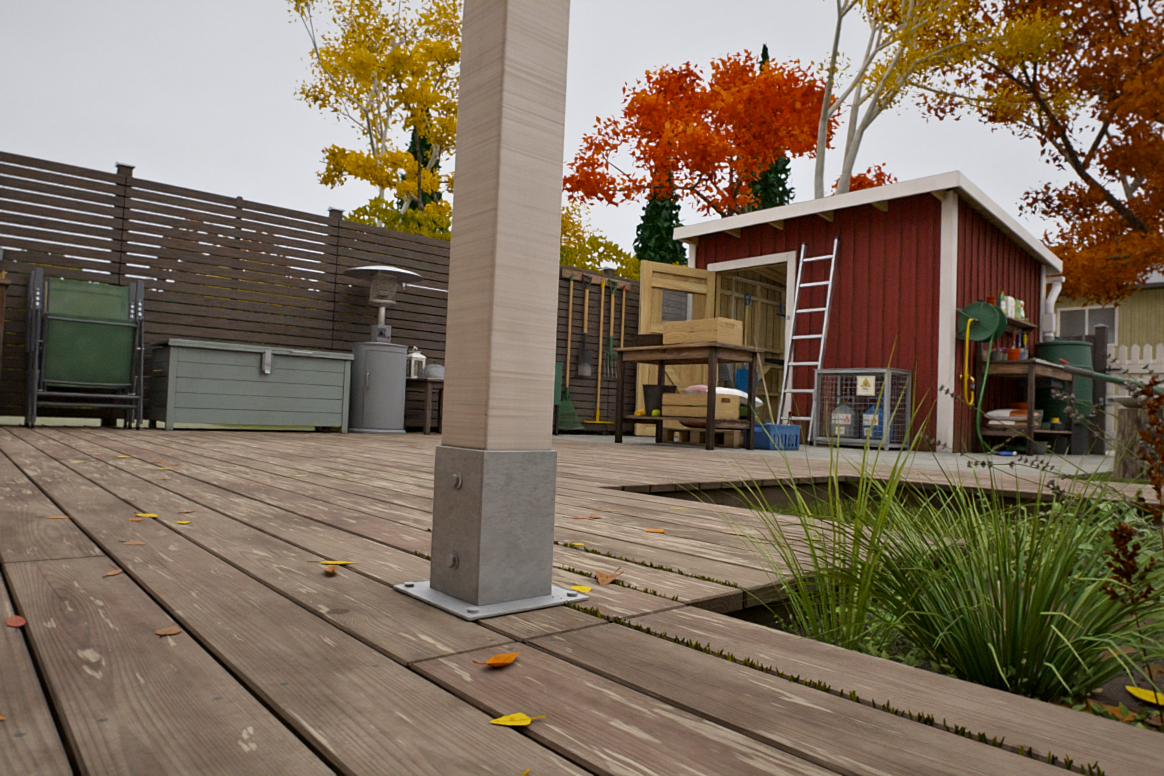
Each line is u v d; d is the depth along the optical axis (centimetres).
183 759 44.2
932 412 690.0
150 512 139.6
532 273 86.6
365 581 92.8
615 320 834.6
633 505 184.4
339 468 255.6
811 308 790.6
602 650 69.4
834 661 68.4
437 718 52.2
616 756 47.6
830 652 71.1
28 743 44.8
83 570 90.6
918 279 705.8
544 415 87.8
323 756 46.5
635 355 596.2
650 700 57.4
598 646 70.6
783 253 814.3
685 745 49.6
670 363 631.9
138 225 524.9
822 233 782.4
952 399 681.2
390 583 92.4
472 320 85.6
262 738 47.7
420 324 674.6
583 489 218.5
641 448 520.7
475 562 82.0
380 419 589.6
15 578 84.8
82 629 67.7
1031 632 85.3
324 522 137.5
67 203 496.0
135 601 78.1
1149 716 75.8
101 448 299.7
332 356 558.9
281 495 173.8
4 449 270.9
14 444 298.8
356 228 633.7
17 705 50.2
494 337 83.1
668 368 848.6
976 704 58.5
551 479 88.1
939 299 690.1
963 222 707.7
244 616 74.7
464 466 84.5
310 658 63.3
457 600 83.5
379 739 48.4
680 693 59.2
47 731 46.6
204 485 187.7
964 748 50.3
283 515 143.9
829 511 285.1
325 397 558.2
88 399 505.5
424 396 677.8
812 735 51.9
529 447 86.4
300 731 49.5
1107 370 802.4
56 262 492.4
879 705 58.0
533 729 51.2
